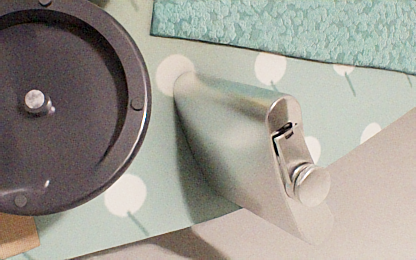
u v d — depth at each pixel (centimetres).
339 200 50.8
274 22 34.6
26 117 22.1
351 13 38.5
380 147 67.9
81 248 30.8
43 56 22.7
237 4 32.7
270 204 28.1
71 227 30.1
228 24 32.6
